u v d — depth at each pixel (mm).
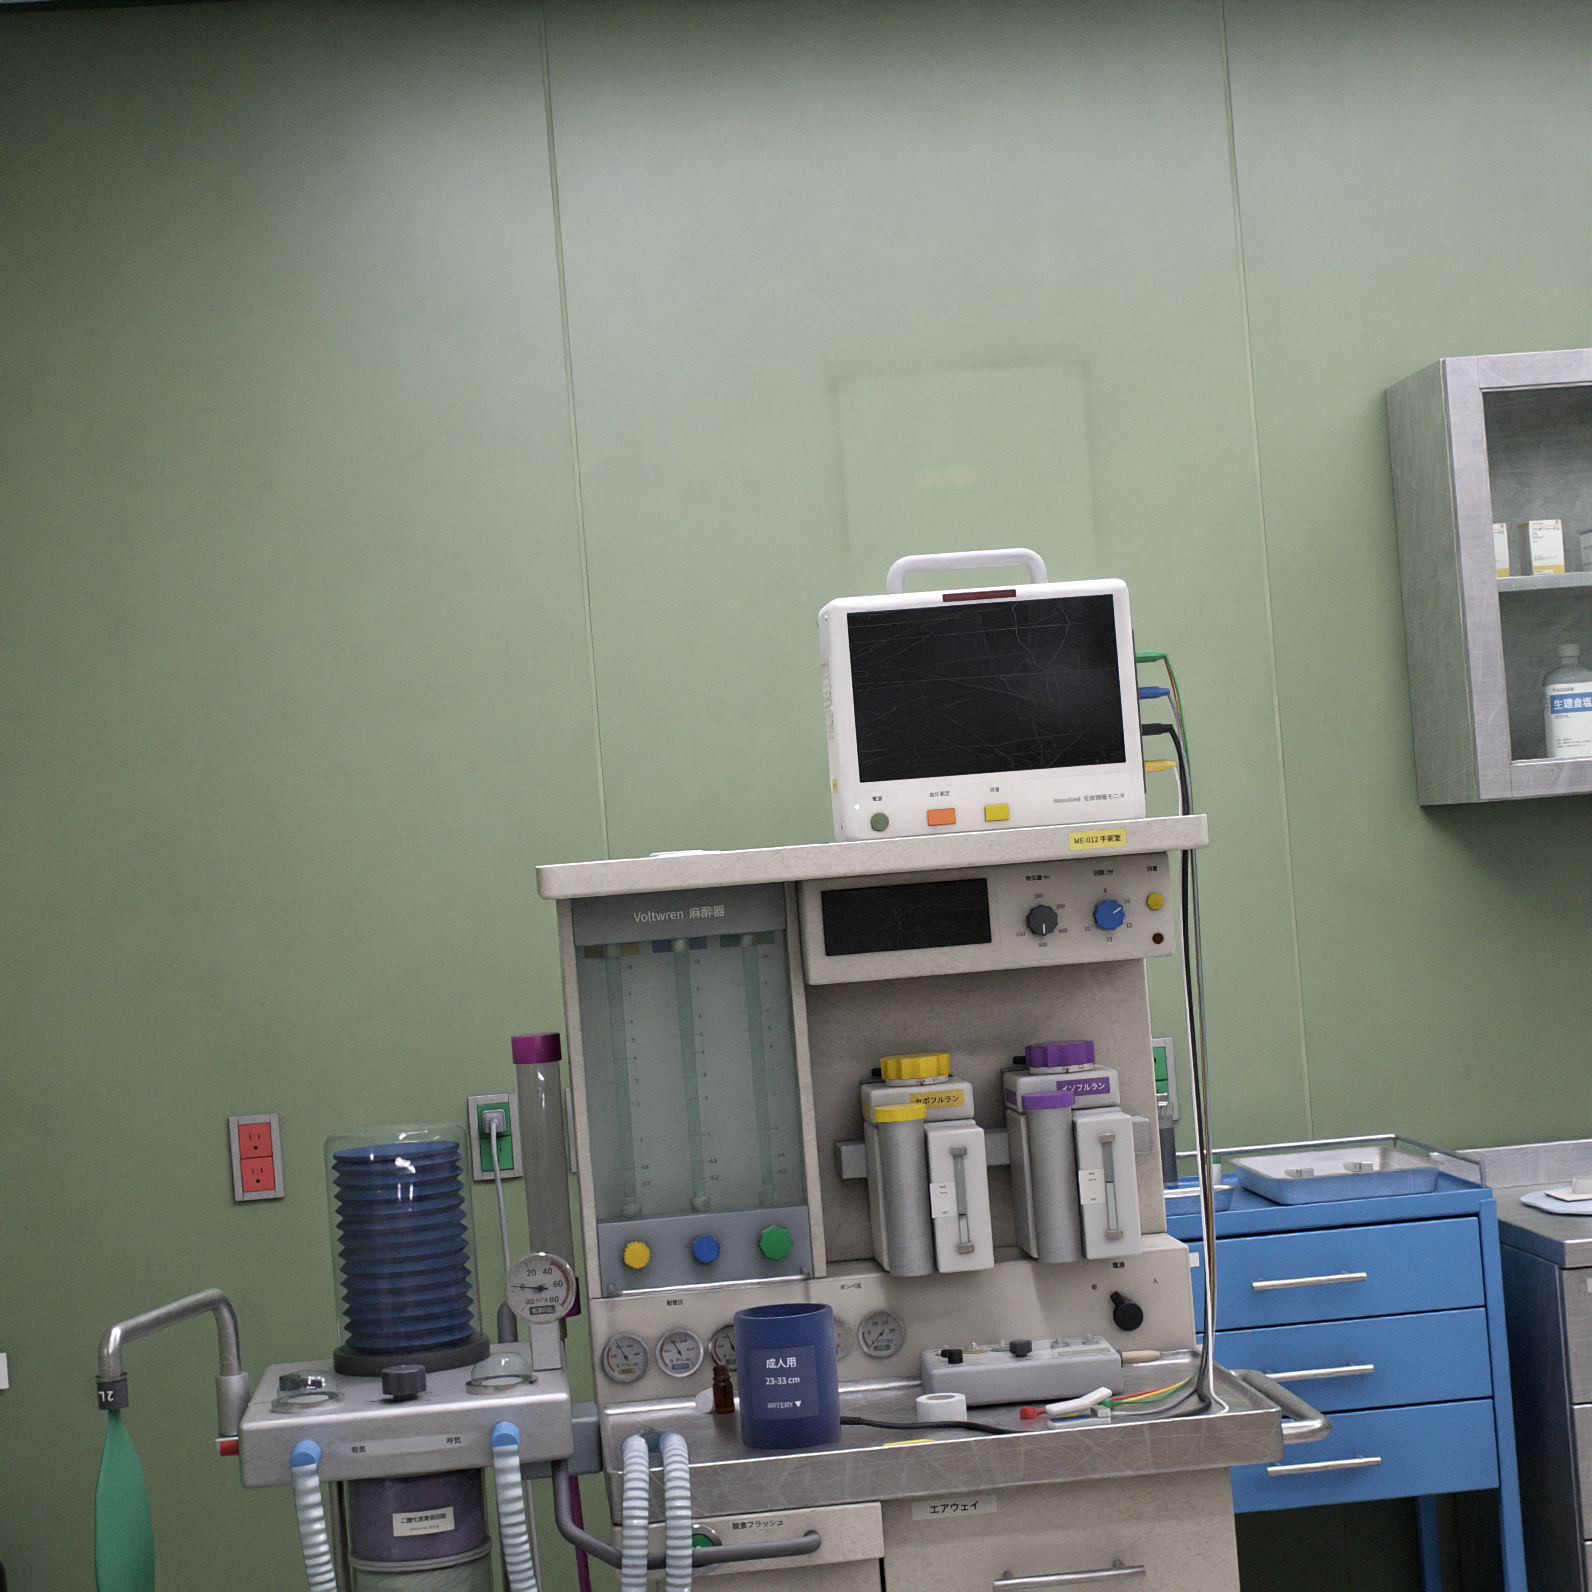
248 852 4592
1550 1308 4204
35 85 4586
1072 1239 3419
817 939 3438
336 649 4609
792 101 4682
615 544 4647
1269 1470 4154
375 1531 3170
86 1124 4565
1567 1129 4756
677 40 4669
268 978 4591
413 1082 4607
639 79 4663
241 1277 4580
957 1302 3499
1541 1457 4292
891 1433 3223
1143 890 3470
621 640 4645
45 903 4566
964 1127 3429
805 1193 3509
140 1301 4567
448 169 4636
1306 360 4743
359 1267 3330
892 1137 3405
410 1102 4606
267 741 4597
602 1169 3517
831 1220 3604
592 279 4651
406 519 4621
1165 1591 3185
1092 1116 3441
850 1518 3089
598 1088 3518
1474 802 4753
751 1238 3481
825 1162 3605
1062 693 3455
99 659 4579
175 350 4596
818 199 4683
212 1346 4575
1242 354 4734
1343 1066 4728
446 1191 3337
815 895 3439
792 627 4667
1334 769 4735
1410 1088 4736
